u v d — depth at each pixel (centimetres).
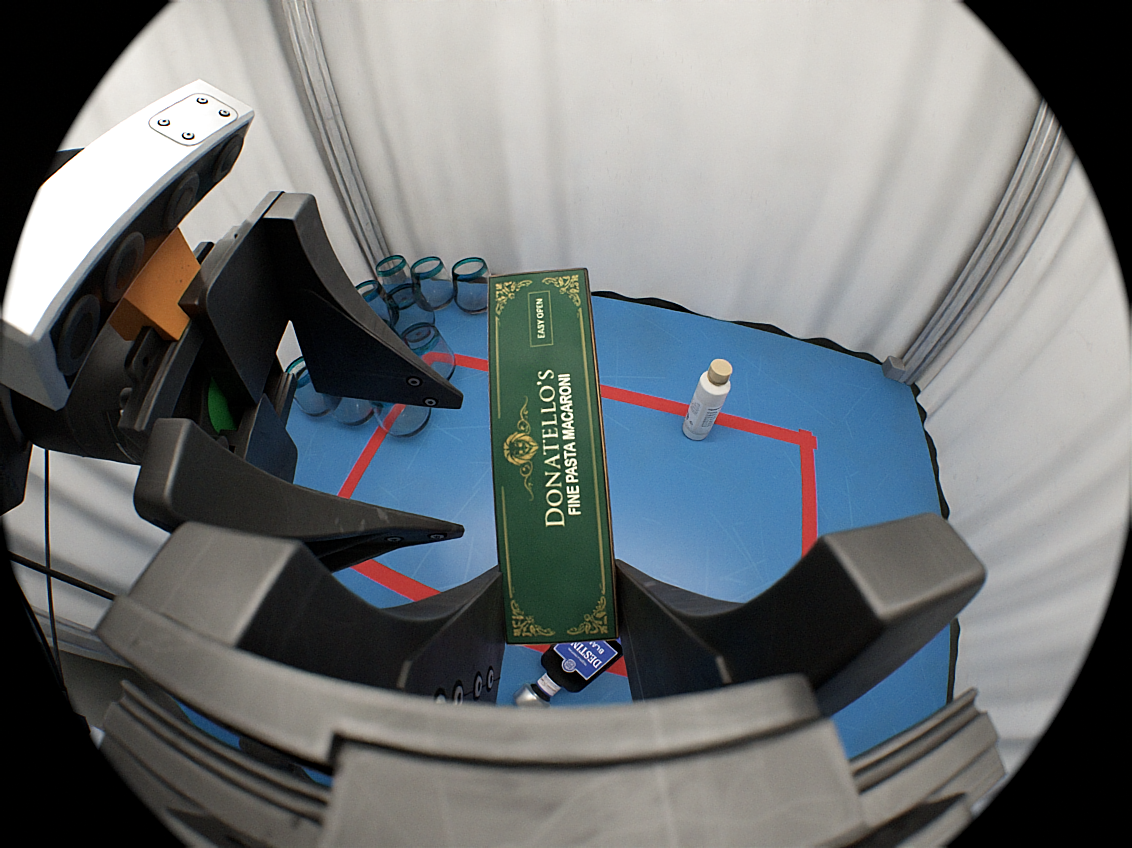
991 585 28.8
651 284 74.1
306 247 9.8
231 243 7.5
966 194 31.9
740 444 55.3
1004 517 31.0
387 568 46.2
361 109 53.2
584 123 49.4
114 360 6.2
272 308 10.5
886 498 47.5
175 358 6.0
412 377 16.0
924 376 58.2
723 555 45.6
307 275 10.6
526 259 76.6
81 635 18.4
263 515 7.2
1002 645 22.3
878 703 30.1
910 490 47.6
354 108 52.7
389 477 54.6
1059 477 21.2
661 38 34.9
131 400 5.0
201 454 5.4
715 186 51.8
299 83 44.3
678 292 73.0
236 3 21.0
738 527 47.7
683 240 63.0
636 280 73.0
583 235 67.3
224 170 6.2
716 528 47.9
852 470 51.0
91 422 5.8
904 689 30.1
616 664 38.7
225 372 8.7
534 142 55.4
